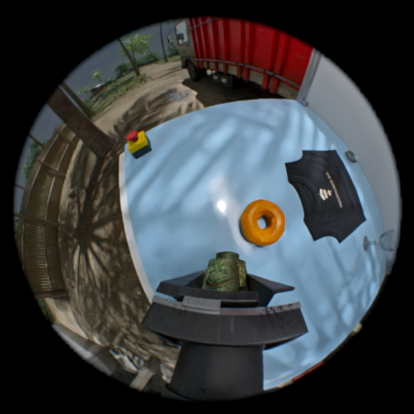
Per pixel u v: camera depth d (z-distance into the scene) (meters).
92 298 0.824
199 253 0.241
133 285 0.868
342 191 0.228
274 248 0.226
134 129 1.528
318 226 0.218
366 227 0.178
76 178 1.490
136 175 0.319
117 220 1.071
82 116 0.715
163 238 0.258
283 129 0.318
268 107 0.366
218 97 1.556
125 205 0.298
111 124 1.859
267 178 0.271
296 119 0.336
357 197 0.211
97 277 0.908
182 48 1.034
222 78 1.150
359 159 0.233
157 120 1.499
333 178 0.244
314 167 0.262
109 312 0.771
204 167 0.297
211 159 0.302
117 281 0.886
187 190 0.284
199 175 0.292
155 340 0.668
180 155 0.318
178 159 0.315
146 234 0.264
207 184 0.282
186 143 0.330
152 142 0.354
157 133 0.366
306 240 0.218
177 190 0.287
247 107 0.370
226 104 0.385
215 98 1.549
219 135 0.327
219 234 0.248
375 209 0.177
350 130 0.208
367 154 0.169
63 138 1.460
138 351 0.590
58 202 1.466
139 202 0.291
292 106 0.372
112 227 1.057
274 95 0.861
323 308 0.150
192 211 0.268
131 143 0.295
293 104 0.379
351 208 0.208
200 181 0.287
